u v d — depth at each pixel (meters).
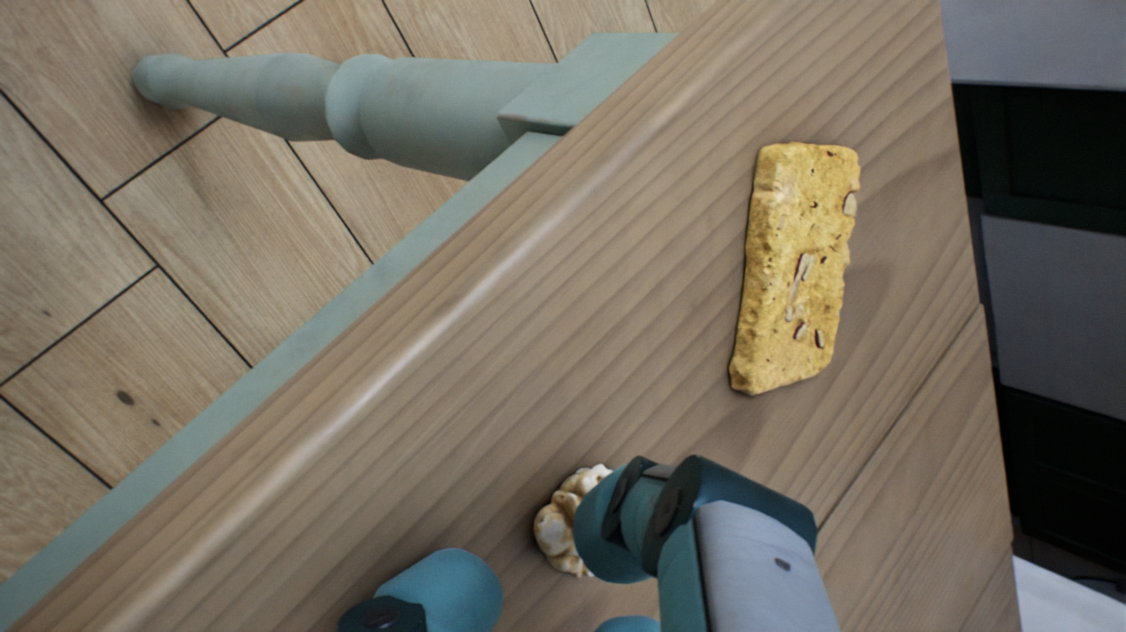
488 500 0.198
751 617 0.088
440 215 0.301
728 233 0.234
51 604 0.157
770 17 0.226
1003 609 0.495
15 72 0.755
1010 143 1.746
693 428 0.245
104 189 0.825
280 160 0.934
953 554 0.416
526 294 0.190
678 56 0.225
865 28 0.254
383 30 0.976
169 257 0.881
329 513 0.170
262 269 0.951
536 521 0.206
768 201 0.231
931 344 0.339
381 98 0.433
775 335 0.245
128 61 0.812
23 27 0.751
